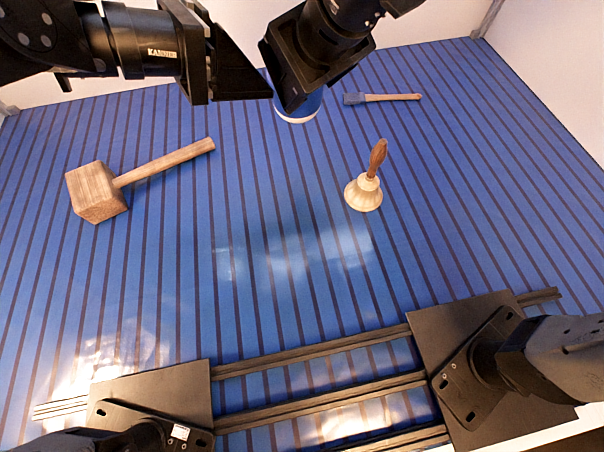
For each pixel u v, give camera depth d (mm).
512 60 676
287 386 380
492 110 616
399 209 505
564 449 943
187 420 344
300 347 385
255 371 373
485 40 742
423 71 687
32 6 142
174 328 421
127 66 218
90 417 340
